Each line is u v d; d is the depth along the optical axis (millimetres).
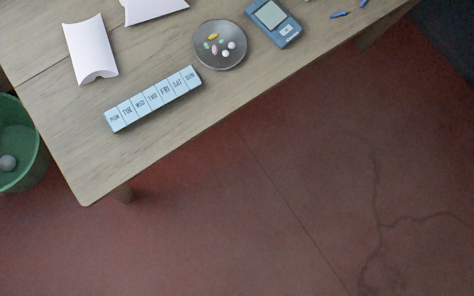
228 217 1648
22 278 1607
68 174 965
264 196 1665
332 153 1701
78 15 1056
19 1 1067
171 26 1046
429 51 1796
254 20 1033
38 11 1060
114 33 1044
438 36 1749
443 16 1682
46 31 1047
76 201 1669
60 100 1005
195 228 1640
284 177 1681
